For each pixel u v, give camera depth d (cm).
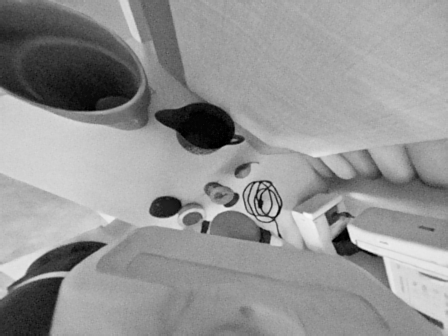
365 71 7.5
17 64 12.6
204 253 8.6
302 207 38.5
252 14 8.5
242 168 29.5
